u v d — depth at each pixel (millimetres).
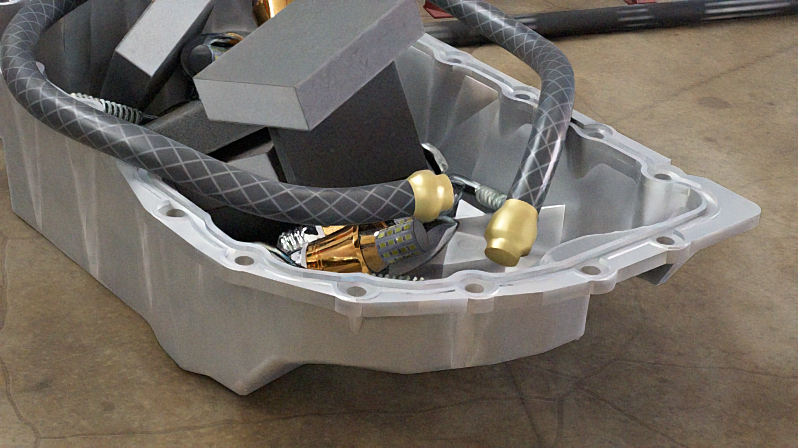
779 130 1134
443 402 822
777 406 841
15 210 944
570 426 812
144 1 1010
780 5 1305
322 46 825
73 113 791
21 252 916
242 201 772
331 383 829
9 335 844
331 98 815
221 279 751
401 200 793
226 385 784
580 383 846
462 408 819
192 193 926
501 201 868
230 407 804
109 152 783
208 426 790
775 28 1301
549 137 834
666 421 822
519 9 1294
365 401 818
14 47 853
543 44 922
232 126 895
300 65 813
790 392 853
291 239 864
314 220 781
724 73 1214
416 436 795
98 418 788
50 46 984
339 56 816
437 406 819
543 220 868
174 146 774
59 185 885
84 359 830
